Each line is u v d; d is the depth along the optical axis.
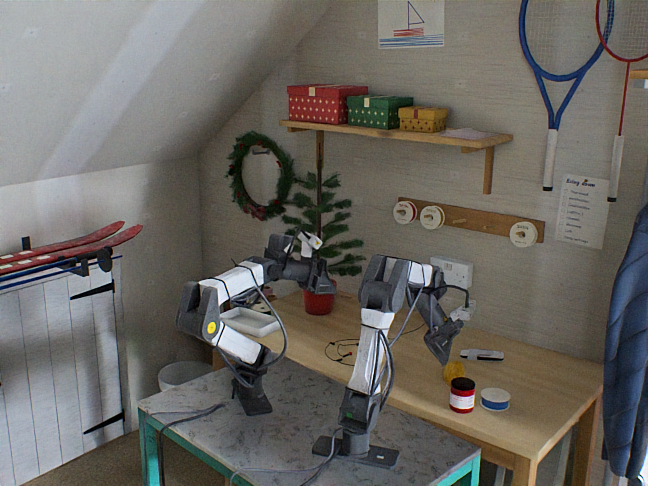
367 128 2.344
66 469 2.928
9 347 2.665
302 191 2.852
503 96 2.230
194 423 1.799
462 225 2.400
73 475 2.888
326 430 1.772
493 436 1.810
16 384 2.716
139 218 3.021
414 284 1.796
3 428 2.707
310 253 1.962
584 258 2.176
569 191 2.159
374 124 2.342
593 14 2.010
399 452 1.663
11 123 2.192
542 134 2.177
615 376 1.652
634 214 2.055
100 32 2.006
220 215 3.196
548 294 2.276
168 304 3.235
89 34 1.988
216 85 2.675
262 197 3.002
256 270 1.811
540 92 2.153
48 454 2.885
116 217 2.929
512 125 2.232
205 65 2.492
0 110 2.099
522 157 2.234
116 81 2.285
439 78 2.358
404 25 2.397
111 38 2.059
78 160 2.649
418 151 2.469
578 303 2.219
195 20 2.201
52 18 1.846
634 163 2.025
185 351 3.372
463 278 2.416
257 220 3.051
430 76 2.378
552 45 2.101
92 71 2.163
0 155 2.330
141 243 3.053
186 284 1.710
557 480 2.298
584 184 2.126
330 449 1.673
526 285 2.318
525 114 2.198
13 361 2.689
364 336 1.640
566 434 2.279
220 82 2.670
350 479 1.577
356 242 2.511
